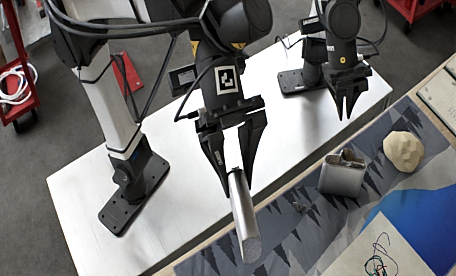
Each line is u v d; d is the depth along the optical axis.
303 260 0.814
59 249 1.820
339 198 0.893
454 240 0.815
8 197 1.975
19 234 1.855
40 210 1.937
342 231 0.847
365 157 0.953
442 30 2.715
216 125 0.562
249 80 1.165
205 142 0.591
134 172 0.837
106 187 0.973
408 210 0.867
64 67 2.524
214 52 0.546
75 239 0.893
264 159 1.014
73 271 1.760
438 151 0.956
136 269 0.856
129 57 2.553
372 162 0.944
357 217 0.864
